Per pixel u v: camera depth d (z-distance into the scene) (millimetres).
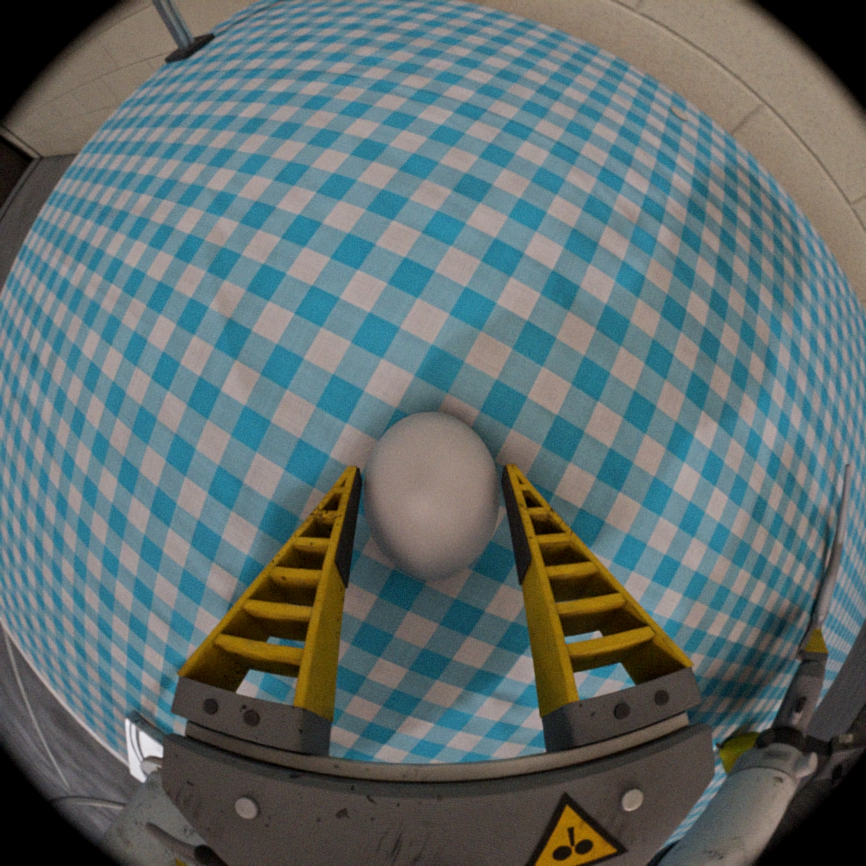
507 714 195
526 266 197
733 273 206
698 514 202
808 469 211
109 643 179
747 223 209
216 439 187
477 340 195
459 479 134
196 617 185
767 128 179
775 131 172
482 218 196
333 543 109
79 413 180
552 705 72
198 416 187
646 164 203
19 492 173
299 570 99
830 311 217
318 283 191
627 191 202
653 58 200
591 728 57
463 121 196
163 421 185
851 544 220
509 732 195
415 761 192
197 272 187
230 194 188
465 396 195
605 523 198
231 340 188
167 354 186
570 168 199
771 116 156
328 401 191
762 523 206
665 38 156
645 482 200
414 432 142
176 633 184
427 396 194
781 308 210
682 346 202
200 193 186
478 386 195
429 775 56
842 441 216
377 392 192
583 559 105
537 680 88
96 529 181
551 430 197
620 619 90
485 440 195
